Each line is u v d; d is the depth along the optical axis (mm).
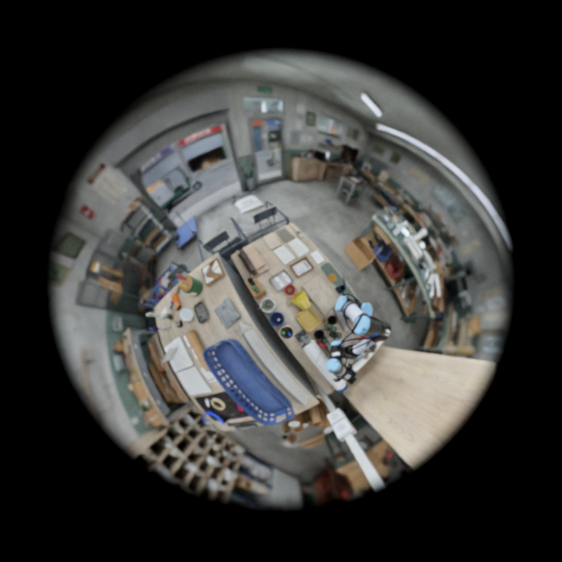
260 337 559
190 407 646
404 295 1244
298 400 370
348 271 1641
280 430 718
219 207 2257
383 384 293
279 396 369
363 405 254
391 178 2010
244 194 2399
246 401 376
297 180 2592
